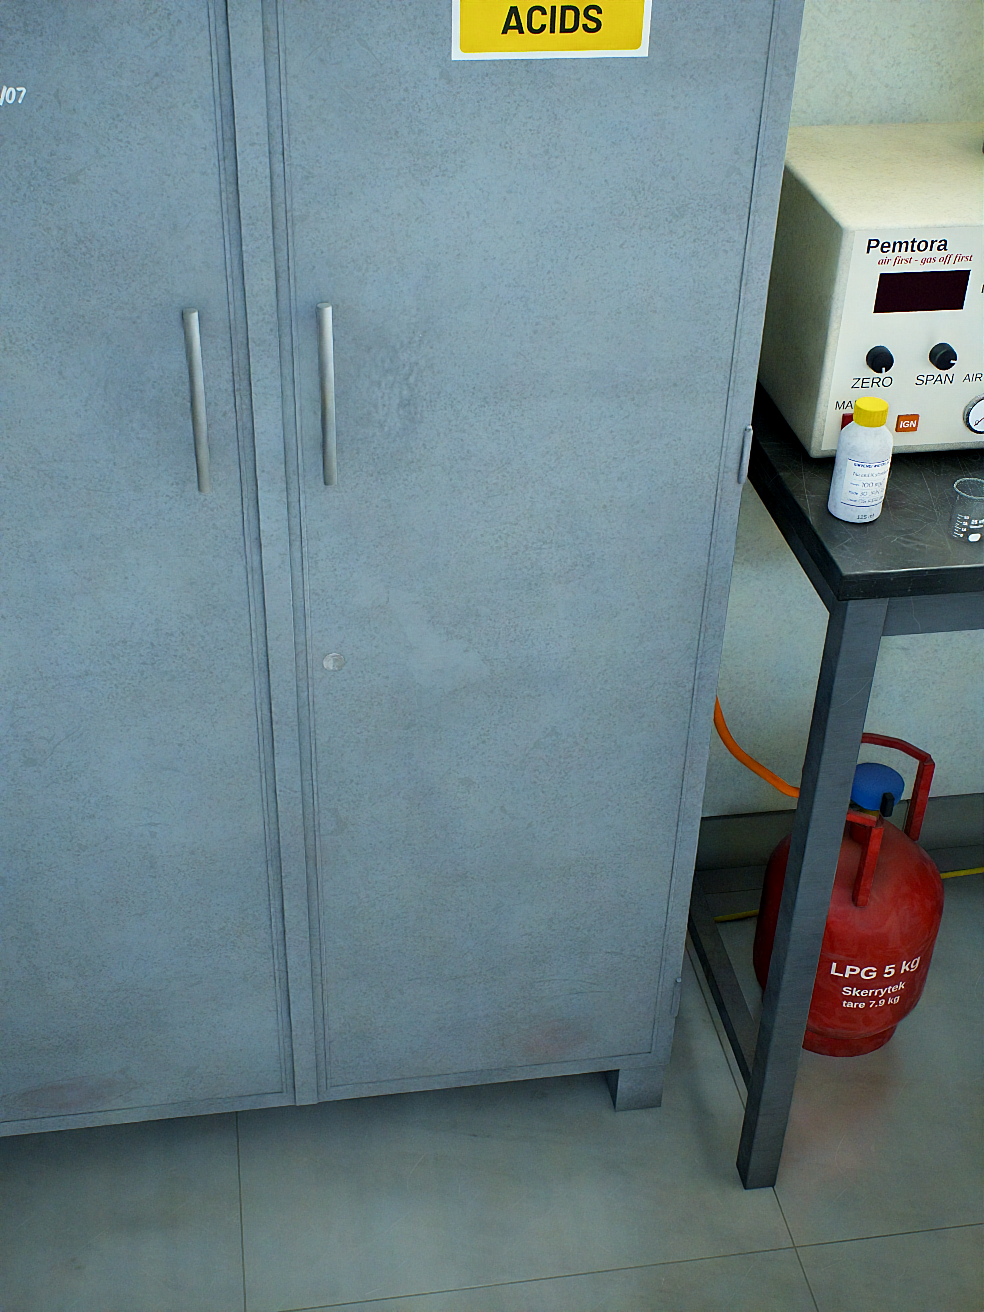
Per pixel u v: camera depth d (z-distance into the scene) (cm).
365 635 160.6
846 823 210.9
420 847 177.2
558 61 132.1
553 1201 199.2
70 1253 191.7
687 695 171.1
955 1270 192.5
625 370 148.7
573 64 132.4
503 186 137.2
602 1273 191.1
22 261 134.5
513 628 162.8
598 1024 197.6
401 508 153.1
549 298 143.6
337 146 133.2
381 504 152.6
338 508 152.1
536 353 146.3
